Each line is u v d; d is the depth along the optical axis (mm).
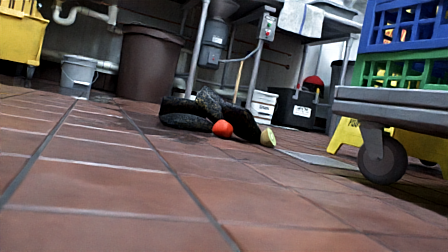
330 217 387
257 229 300
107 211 272
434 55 589
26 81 1997
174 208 311
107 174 378
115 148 535
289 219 349
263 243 271
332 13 2835
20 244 197
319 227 343
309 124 2943
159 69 2478
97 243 217
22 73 2601
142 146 604
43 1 2786
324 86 3708
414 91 584
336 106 746
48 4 2800
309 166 783
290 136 1819
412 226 422
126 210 283
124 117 1049
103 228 240
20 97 1019
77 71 2185
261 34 2545
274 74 3552
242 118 980
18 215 234
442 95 539
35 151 423
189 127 1033
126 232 241
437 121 538
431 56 593
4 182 292
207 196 372
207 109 1073
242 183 469
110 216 264
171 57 2530
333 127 2910
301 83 3670
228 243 263
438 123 536
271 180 541
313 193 497
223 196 385
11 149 404
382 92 643
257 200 397
